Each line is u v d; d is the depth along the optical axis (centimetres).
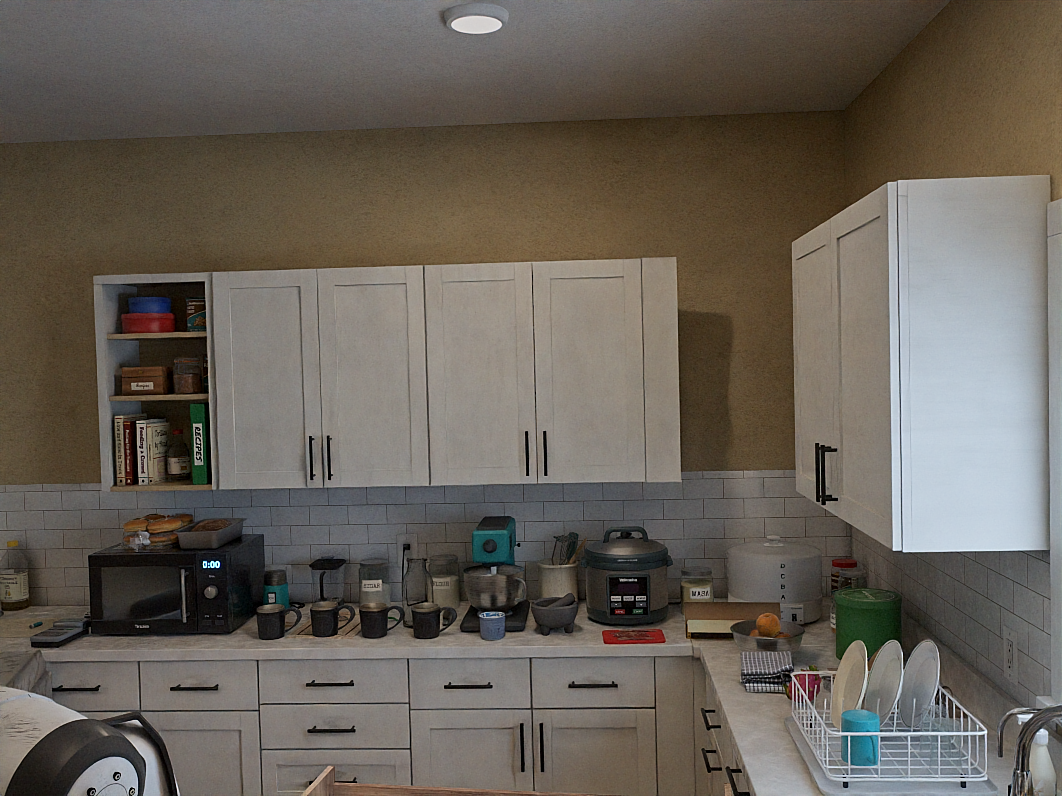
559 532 382.7
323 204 384.3
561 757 324.1
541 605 341.7
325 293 351.8
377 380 352.6
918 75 287.7
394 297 351.3
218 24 264.8
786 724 241.5
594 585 345.6
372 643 329.0
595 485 381.3
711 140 375.2
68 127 368.8
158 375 364.8
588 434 349.0
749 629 309.9
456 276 349.0
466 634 337.2
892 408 210.0
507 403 350.3
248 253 386.6
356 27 269.8
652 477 347.7
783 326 376.0
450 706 324.8
